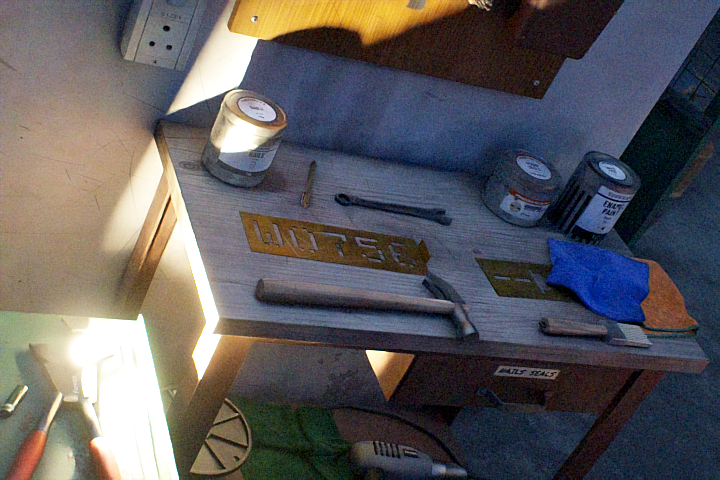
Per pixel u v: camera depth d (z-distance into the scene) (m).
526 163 1.906
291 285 1.476
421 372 1.674
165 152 1.671
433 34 1.747
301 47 1.689
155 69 1.662
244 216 1.604
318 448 2.128
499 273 1.763
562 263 1.822
